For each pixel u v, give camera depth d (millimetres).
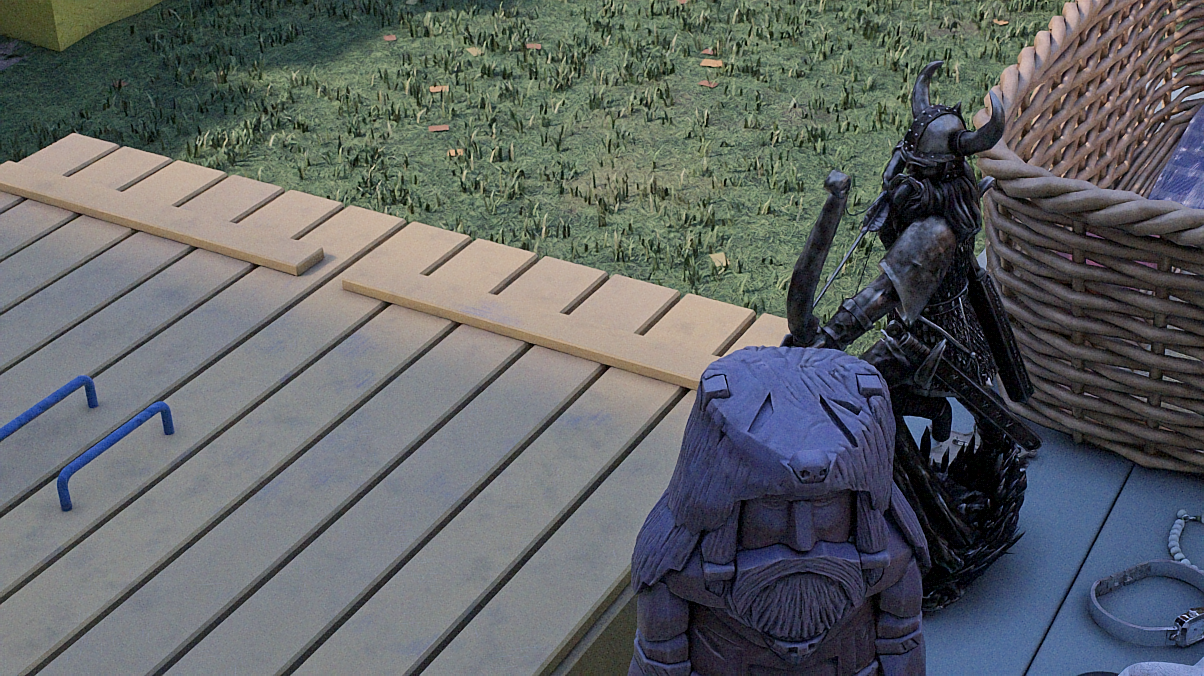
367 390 1756
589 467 1636
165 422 1685
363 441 1678
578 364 1791
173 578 1504
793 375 659
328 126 2842
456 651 1419
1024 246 905
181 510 1588
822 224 697
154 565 1522
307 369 1791
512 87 2959
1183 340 873
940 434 815
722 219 2512
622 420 1702
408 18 3253
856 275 2393
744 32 3166
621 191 2623
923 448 878
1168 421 908
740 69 3019
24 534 1560
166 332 1858
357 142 2788
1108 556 876
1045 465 944
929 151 741
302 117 2834
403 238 2032
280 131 2829
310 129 2834
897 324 769
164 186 2160
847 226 2517
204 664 1410
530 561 1518
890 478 665
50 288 1944
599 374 1788
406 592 1484
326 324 1867
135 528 1566
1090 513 907
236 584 1496
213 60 3094
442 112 2857
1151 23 1235
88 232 2058
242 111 2900
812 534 654
